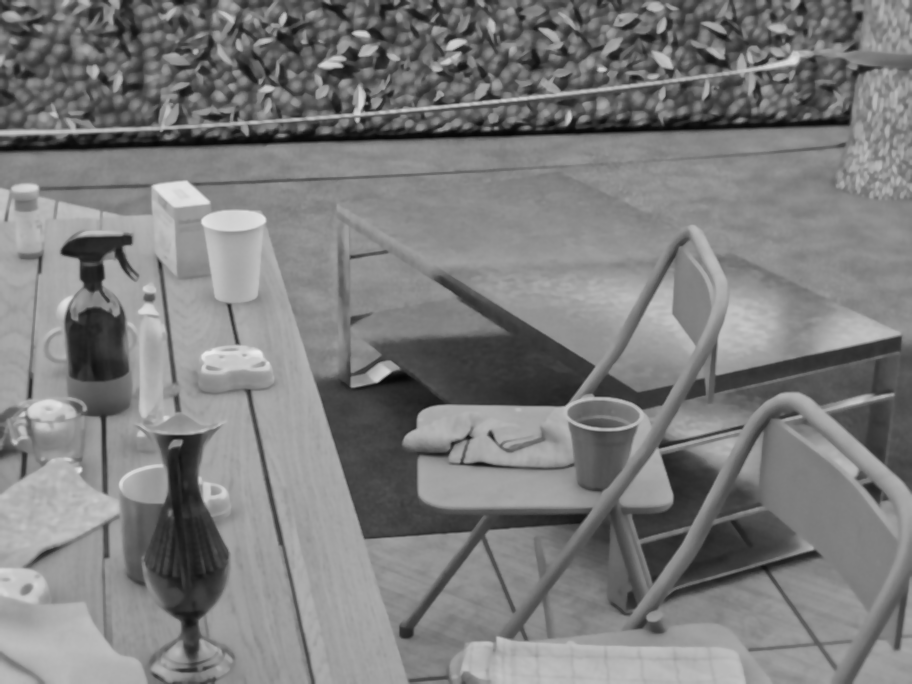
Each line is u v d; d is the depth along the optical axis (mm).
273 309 2400
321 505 1849
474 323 3952
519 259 3524
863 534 1896
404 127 5989
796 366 3060
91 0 5619
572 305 3278
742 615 3073
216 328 2328
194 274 2518
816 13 6099
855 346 3117
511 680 2025
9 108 5703
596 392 3592
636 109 6111
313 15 5772
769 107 6203
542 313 3235
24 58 5650
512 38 5929
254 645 1585
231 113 5847
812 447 2007
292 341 2289
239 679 1532
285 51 5801
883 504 3492
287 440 2000
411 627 2976
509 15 5896
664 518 3068
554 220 3774
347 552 1753
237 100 5834
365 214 3790
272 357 2236
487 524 2896
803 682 2873
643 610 2166
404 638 2982
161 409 1963
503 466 2591
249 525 1803
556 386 3618
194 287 2477
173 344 2273
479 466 2590
